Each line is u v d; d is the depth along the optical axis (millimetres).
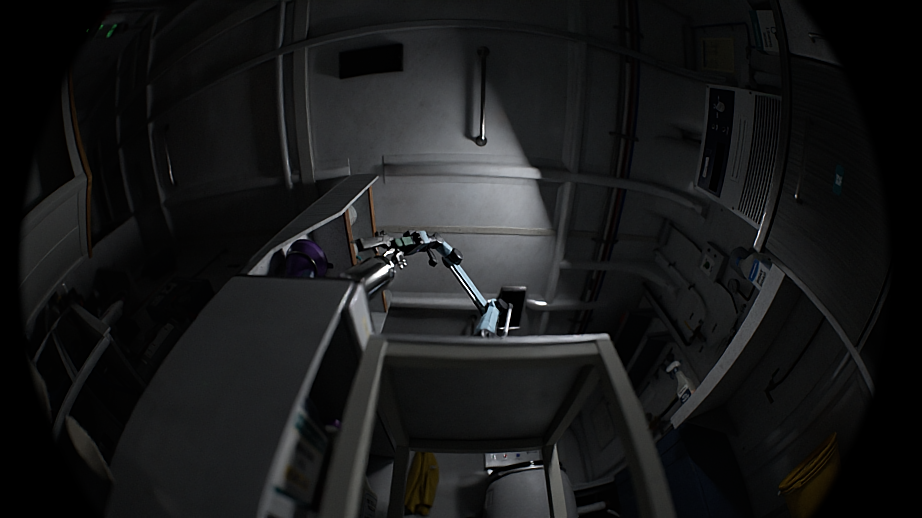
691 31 772
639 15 845
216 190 1409
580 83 1109
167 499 116
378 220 1585
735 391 787
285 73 1091
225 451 224
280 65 1037
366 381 444
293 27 943
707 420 808
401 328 2022
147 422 197
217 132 1223
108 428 323
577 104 1176
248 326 434
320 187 1471
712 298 1083
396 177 1448
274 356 383
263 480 210
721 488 530
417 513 1928
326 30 986
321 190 1483
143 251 1597
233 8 757
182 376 302
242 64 980
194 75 959
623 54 993
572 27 969
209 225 1579
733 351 622
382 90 1200
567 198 1451
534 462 1167
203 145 1253
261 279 568
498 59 1110
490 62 1121
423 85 1192
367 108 1248
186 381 297
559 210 1526
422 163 1388
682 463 774
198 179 1379
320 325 455
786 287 454
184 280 1159
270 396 319
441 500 2064
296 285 553
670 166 1287
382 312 1614
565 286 1804
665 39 892
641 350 1502
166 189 1383
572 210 1487
